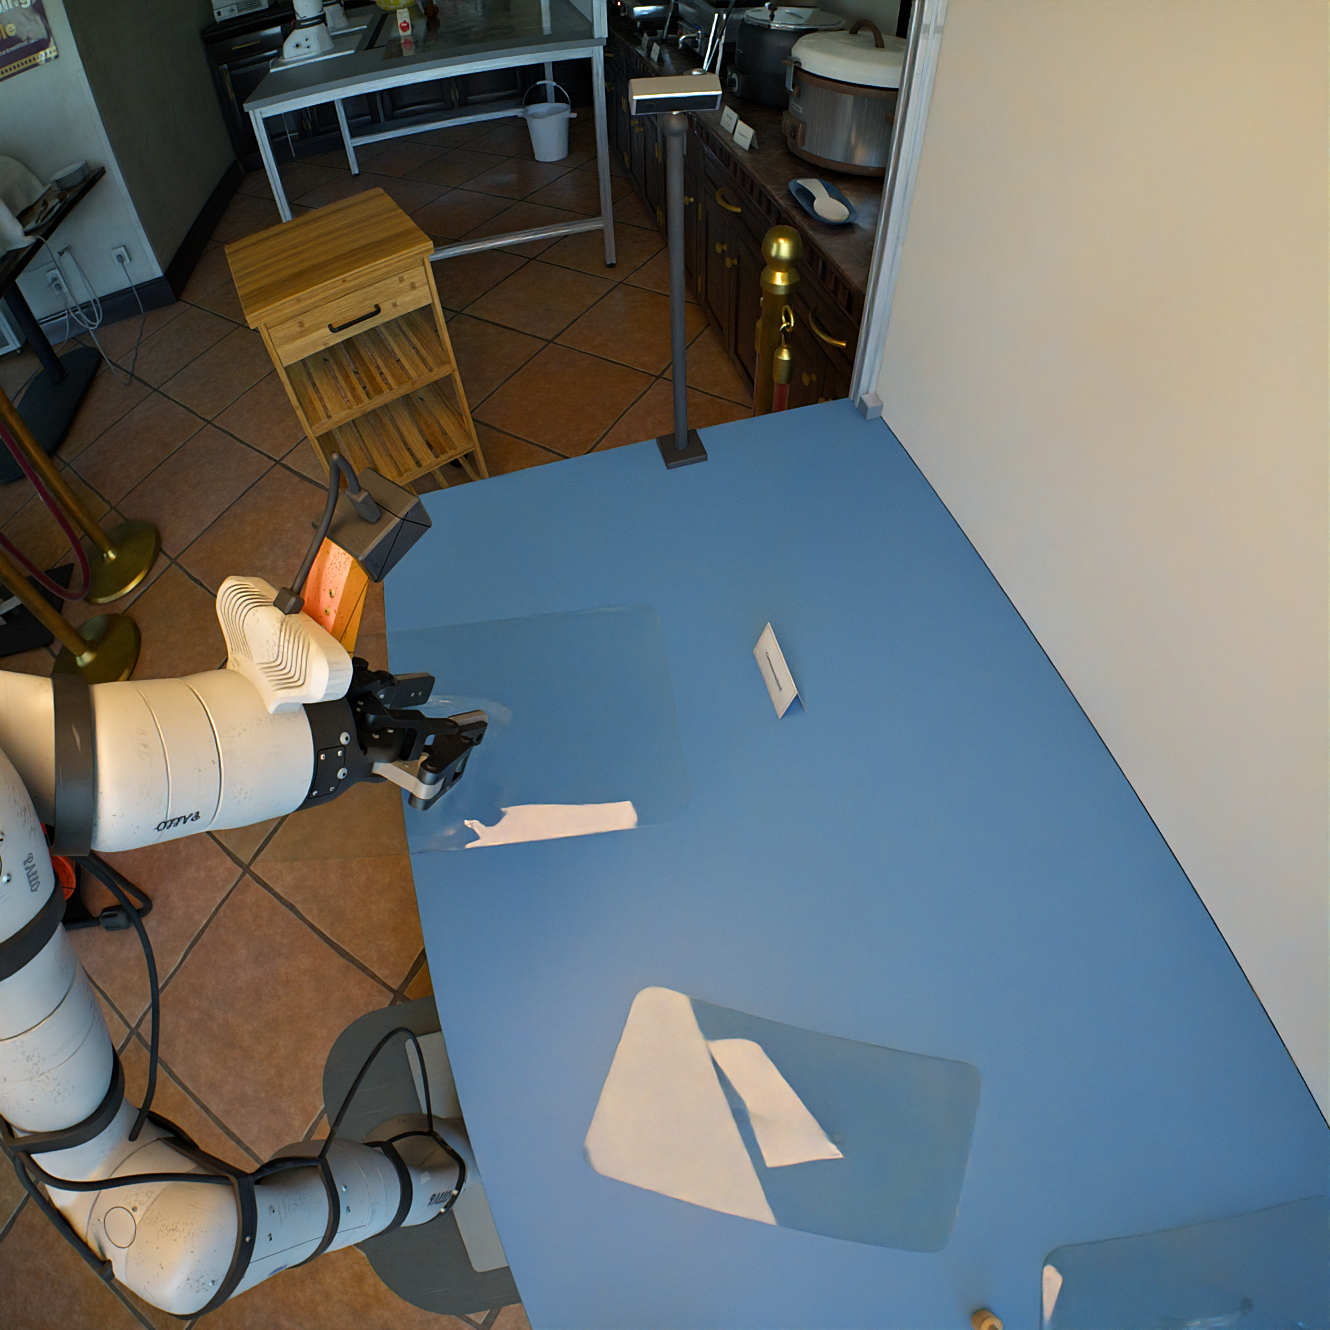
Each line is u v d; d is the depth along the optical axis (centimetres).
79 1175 18.5
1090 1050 53.7
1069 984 58.1
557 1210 42.9
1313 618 47.2
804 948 60.3
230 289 263.5
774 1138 48.7
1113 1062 52.8
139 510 179.2
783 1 203.7
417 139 379.8
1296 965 51.0
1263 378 47.5
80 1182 15.7
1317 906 48.7
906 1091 51.8
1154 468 60.8
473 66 200.5
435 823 65.0
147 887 111.8
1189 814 63.8
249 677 28.0
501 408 217.4
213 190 307.6
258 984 104.9
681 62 226.1
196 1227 19.7
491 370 229.9
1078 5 52.1
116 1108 18.9
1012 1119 49.8
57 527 171.3
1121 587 68.5
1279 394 46.4
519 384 225.6
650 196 282.3
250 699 27.0
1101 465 67.5
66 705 19.0
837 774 72.3
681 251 78.1
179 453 196.3
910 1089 51.9
